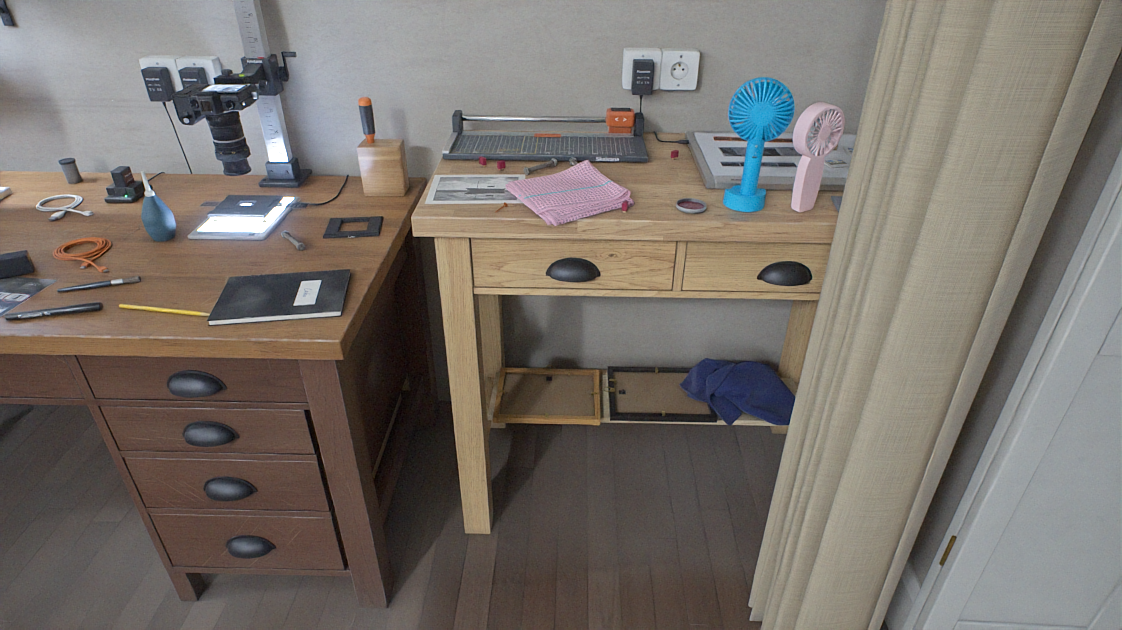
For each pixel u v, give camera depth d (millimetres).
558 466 1870
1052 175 679
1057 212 997
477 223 1190
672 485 1814
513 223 1189
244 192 1584
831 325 1013
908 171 767
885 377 809
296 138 1668
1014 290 761
